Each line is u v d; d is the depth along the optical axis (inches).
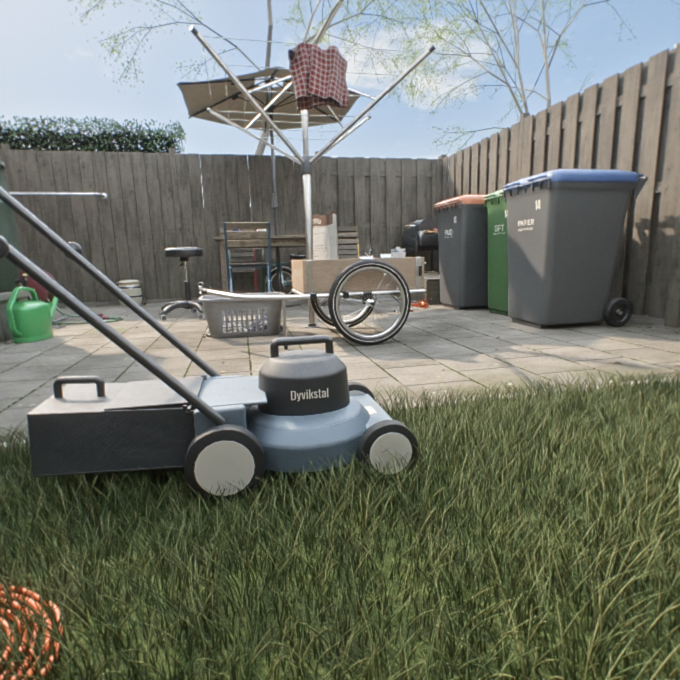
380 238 245.21
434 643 23.11
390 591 27.97
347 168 234.73
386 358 91.61
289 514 34.01
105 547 32.72
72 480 40.68
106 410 38.03
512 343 103.41
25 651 24.31
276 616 26.25
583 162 146.67
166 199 218.88
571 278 117.42
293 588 25.74
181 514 34.72
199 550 31.18
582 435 47.21
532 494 36.39
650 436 45.27
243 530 32.82
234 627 23.34
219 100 189.26
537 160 168.71
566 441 48.68
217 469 37.47
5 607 24.64
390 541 32.86
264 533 32.18
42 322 123.75
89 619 26.38
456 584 27.06
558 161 158.27
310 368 42.40
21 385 78.36
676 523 31.07
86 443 38.02
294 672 21.03
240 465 37.83
